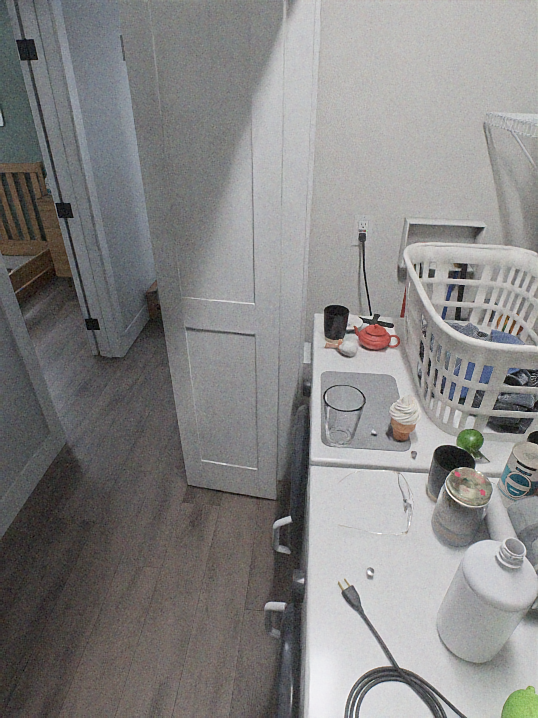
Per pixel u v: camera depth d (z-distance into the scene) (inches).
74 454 88.72
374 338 50.31
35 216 158.47
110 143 104.94
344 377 46.52
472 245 50.36
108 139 103.76
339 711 21.94
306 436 51.11
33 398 80.46
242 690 54.37
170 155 49.78
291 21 44.45
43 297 150.85
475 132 54.21
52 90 84.20
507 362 32.75
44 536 72.72
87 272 105.39
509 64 49.90
